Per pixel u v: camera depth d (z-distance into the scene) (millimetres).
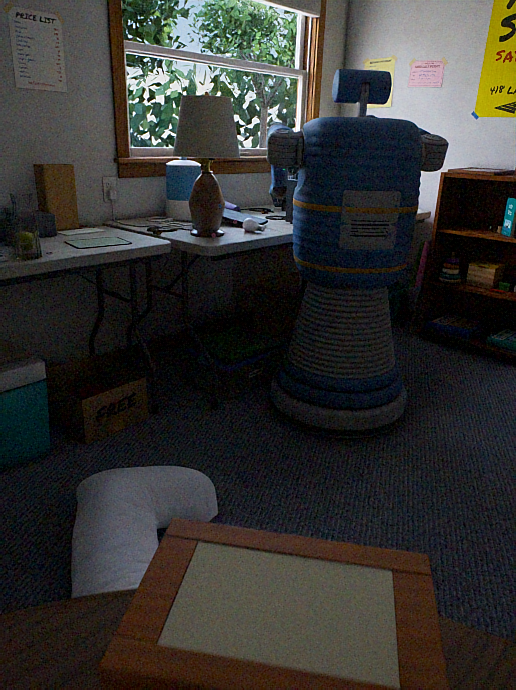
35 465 1967
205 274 3135
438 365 2956
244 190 3182
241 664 318
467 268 3283
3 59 2074
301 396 2222
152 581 374
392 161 1898
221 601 361
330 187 1934
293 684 307
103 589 1260
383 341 2205
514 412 2468
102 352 2761
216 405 2395
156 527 1565
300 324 2270
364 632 342
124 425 2231
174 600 361
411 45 3206
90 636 442
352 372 2163
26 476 1904
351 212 1937
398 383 2283
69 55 2248
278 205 3278
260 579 380
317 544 413
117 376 2392
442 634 454
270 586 375
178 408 2406
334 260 2020
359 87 1984
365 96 2001
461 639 450
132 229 2367
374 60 3382
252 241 2216
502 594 1472
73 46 2251
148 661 318
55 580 1470
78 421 2100
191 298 3106
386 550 409
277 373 2376
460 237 3266
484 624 1378
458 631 457
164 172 2726
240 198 3176
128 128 2582
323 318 2160
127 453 2058
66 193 2251
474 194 3149
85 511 1539
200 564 392
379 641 336
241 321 3454
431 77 3170
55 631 445
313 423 2198
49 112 2251
